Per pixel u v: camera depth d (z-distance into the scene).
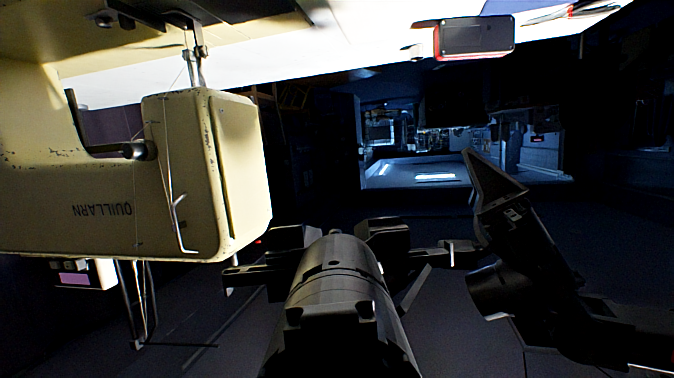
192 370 1.691
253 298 2.418
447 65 3.705
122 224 0.320
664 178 3.272
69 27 0.304
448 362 1.584
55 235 0.353
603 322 0.286
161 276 2.077
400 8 0.335
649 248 2.731
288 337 0.077
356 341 0.085
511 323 1.808
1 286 1.273
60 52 0.368
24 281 1.399
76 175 0.323
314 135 5.411
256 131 0.346
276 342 0.086
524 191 0.285
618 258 2.589
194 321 1.760
